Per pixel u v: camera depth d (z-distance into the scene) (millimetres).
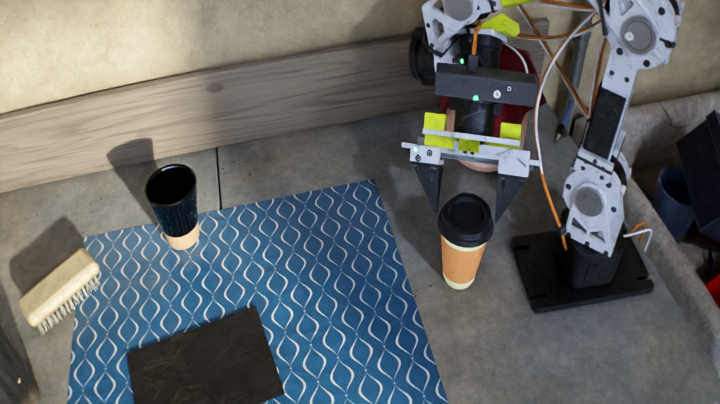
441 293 877
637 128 1309
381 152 1091
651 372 769
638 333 813
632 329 819
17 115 964
